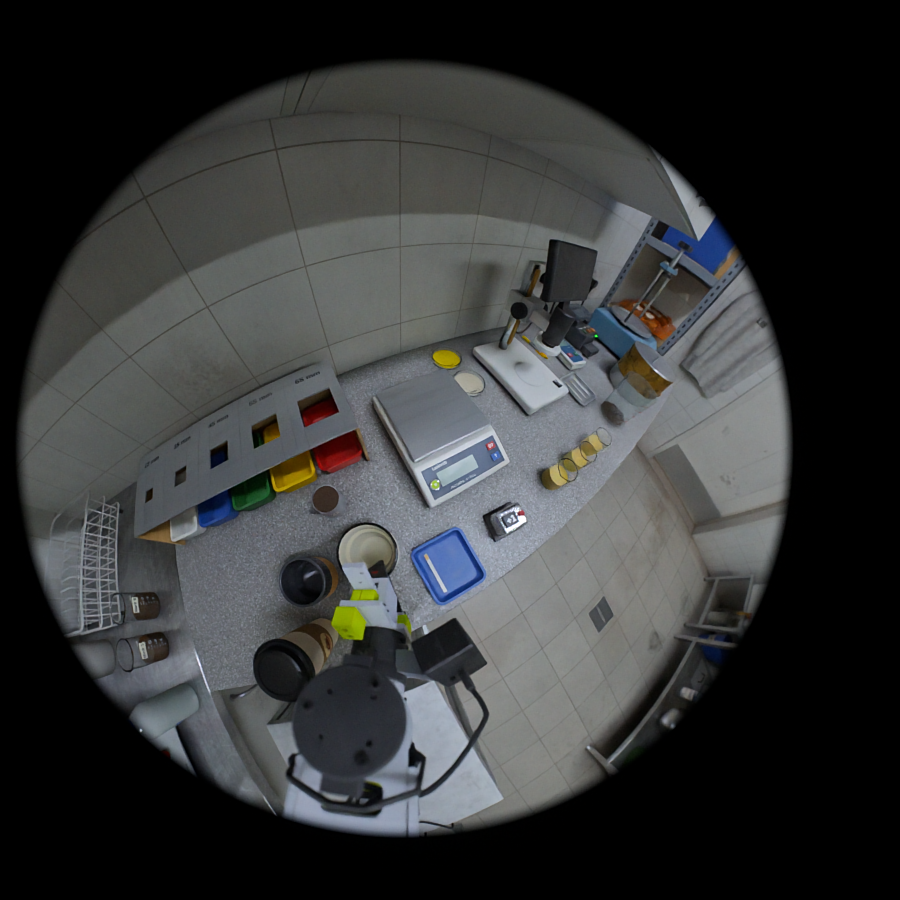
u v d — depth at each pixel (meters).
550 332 0.400
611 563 1.064
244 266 0.250
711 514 0.923
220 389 0.411
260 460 0.309
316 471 0.445
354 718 0.064
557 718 0.622
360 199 0.241
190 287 0.221
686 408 0.965
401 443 0.423
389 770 0.054
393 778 0.050
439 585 0.346
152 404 0.318
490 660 0.866
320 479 0.438
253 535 0.377
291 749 0.185
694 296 0.619
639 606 0.885
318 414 0.493
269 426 0.444
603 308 0.664
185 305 0.237
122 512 0.360
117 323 0.173
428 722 0.234
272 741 0.240
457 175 0.241
